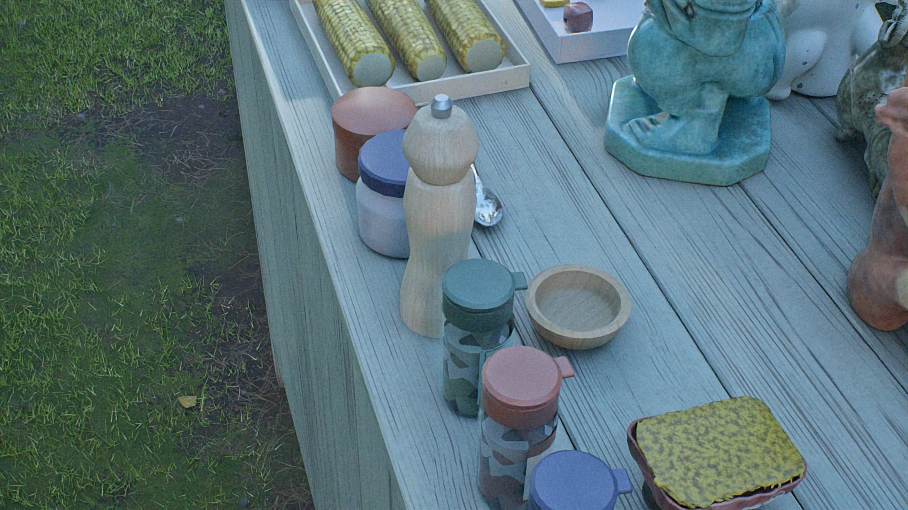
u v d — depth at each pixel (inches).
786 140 35.97
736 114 35.37
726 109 35.58
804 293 30.45
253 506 61.91
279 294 52.94
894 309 28.42
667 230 32.38
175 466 63.61
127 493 62.39
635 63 32.18
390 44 39.71
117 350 70.69
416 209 26.30
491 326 24.64
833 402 27.46
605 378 27.91
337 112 33.00
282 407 67.40
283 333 55.46
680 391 27.63
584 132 36.07
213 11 103.83
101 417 66.49
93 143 87.59
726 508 23.16
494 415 22.67
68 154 86.44
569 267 29.24
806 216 33.01
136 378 68.94
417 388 27.52
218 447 64.97
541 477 20.66
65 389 68.10
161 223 80.29
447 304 24.65
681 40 30.78
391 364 28.12
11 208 81.21
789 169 34.77
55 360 69.92
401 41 37.58
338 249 31.43
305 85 37.84
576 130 36.15
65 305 73.73
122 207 81.60
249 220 80.81
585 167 34.66
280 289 51.85
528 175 34.25
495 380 22.47
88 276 75.94
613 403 27.28
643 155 33.80
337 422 37.04
